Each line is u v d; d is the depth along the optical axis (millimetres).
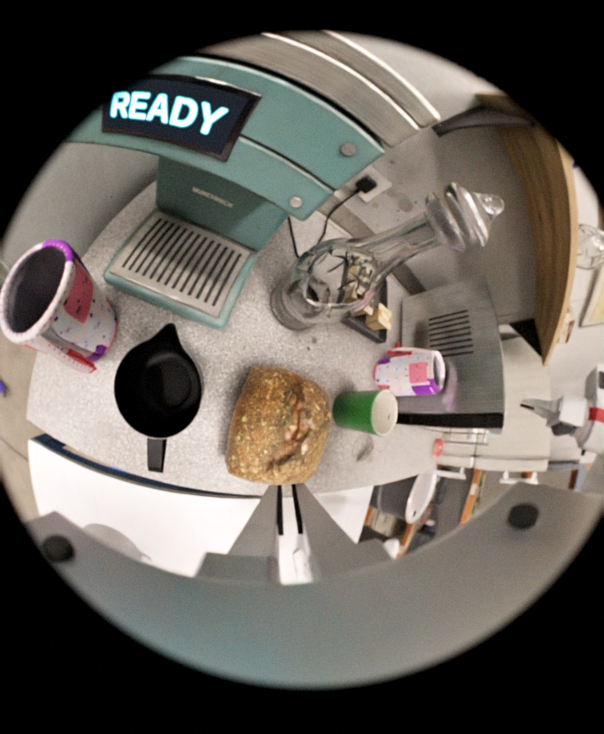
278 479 211
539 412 166
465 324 371
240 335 278
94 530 104
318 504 56
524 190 125
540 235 165
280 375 244
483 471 1003
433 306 462
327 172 56
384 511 1022
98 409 144
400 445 496
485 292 335
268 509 53
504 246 297
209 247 219
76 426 117
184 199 163
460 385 346
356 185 306
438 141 154
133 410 132
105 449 140
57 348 62
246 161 52
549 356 333
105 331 135
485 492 1061
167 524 218
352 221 421
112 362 165
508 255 312
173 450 200
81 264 70
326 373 363
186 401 221
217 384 250
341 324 402
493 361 293
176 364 218
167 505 231
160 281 180
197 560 222
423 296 499
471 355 342
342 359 391
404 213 362
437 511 1353
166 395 205
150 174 176
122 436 160
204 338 246
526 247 251
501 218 235
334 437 357
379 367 433
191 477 206
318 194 67
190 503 259
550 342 294
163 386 204
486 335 319
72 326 74
